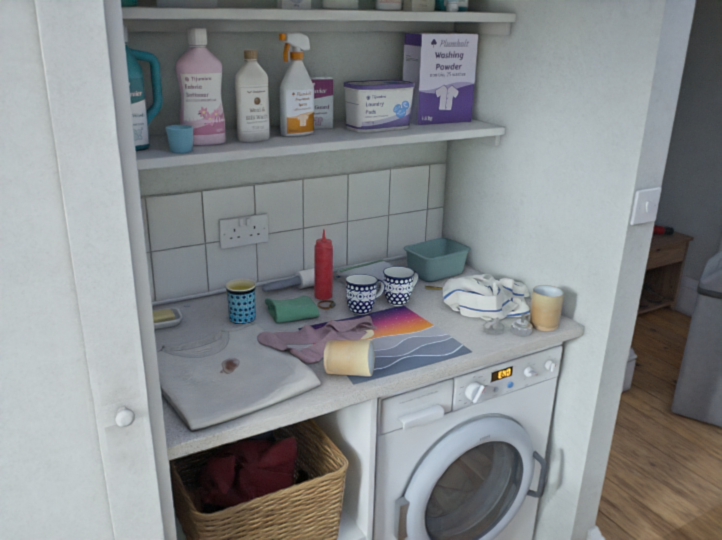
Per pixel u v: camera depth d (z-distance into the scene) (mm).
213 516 1412
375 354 1623
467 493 2052
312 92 1715
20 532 1104
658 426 2913
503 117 1939
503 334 1738
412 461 1704
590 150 1683
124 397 1109
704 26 3618
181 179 1787
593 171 1686
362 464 1634
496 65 1928
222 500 1607
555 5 1701
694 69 3712
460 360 1606
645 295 4004
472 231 2155
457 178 2176
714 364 2828
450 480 2057
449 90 1934
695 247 3894
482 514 1959
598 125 1648
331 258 1881
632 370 3157
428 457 1710
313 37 1839
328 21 1824
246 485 1614
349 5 1680
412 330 1747
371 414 1549
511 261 2015
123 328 1068
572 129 1722
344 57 1906
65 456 1099
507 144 1944
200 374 1492
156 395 1159
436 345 1672
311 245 2048
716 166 3697
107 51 921
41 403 1049
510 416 1845
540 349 1810
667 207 4013
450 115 1966
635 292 1733
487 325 1754
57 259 988
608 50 1585
